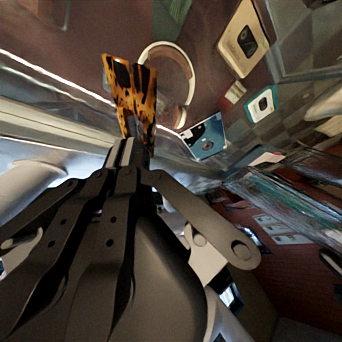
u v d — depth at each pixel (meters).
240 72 0.240
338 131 0.219
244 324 1.291
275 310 1.604
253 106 0.318
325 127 0.198
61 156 0.283
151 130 0.104
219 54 0.218
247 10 0.169
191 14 0.275
